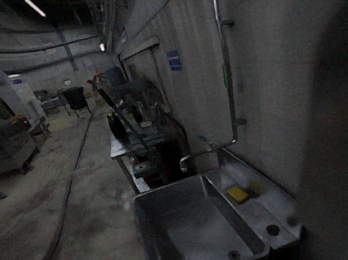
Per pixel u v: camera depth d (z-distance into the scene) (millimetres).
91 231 1825
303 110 466
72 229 1885
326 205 143
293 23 389
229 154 950
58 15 9009
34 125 4625
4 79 5246
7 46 9073
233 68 677
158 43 1343
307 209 165
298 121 499
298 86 448
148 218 1186
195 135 1483
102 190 2465
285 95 505
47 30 9097
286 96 504
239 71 652
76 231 1850
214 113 987
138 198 1088
